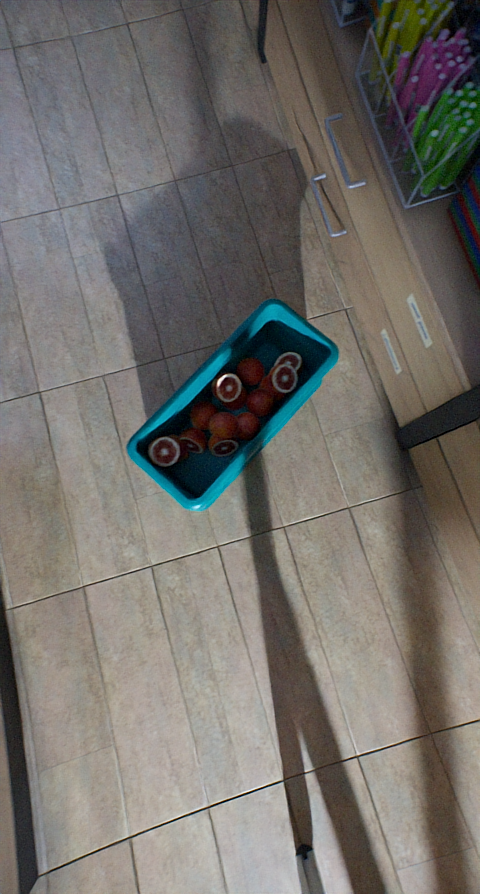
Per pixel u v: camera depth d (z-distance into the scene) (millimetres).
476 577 890
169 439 934
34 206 1188
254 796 913
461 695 948
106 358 1103
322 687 951
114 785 919
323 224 1130
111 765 926
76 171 1208
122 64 1270
